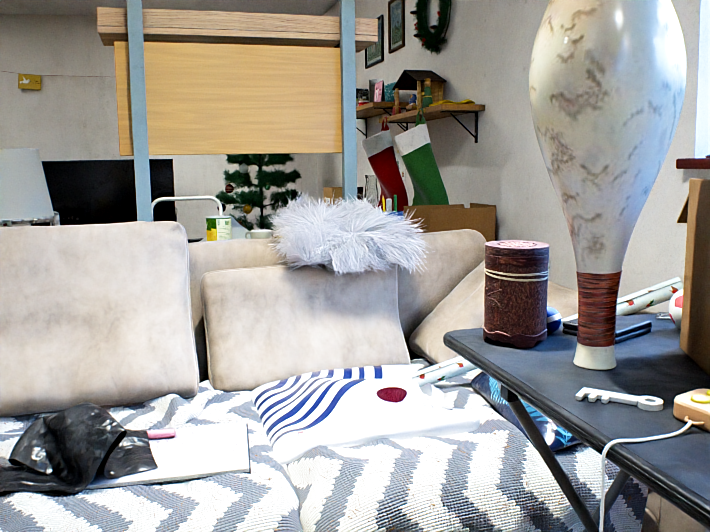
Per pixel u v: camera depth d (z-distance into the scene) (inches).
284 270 65.15
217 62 72.04
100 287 59.34
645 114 27.51
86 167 173.25
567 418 25.86
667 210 61.80
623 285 68.59
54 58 174.86
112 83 180.02
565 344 36.31
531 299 35.39
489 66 93.61
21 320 56.43
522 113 85.90
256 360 62.86
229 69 72.52
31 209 69.53
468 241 75.81
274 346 63.63
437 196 99.21
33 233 58.73
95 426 42.62
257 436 51.12
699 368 31.44
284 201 170.06
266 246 69.57
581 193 29.73
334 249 64.09
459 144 104.60
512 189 89.57
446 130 109.00
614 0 27.22
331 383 54.20
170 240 62.57
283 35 73.65
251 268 65.54
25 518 37.86
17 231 58.57
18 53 172.10
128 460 45.33
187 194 190.04
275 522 40.23
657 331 38.71
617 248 30.43
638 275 66.26
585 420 25.34
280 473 45.00
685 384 29.19
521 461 46.16
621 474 41.33
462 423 50.71
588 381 29.97
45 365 54.41
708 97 57.64
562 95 28.49
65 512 39.39
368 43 77.80
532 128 83.81
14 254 57.59
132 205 177.99
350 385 53.12
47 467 43.52
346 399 51.46
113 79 179.95
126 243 61.05
